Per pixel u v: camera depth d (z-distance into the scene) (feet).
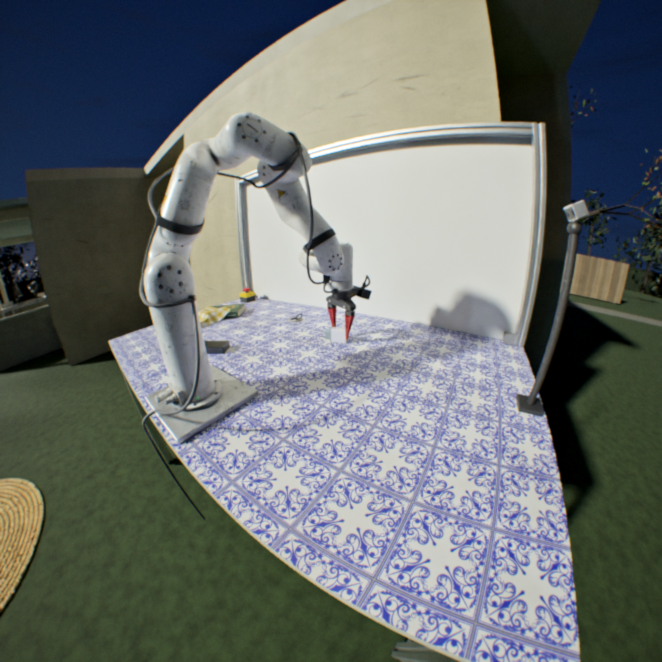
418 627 0.392
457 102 2.030
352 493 0.936
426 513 0.799
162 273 1.097
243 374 1.953
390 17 1.808
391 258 2.992
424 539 0.689
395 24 1.839
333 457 1.148
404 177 2.513
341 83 2.681
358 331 2.850
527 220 1.904
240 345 2.528
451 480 0.938
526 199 1.830
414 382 1.786
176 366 1.319
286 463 1.108
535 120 2.846
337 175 2.980
